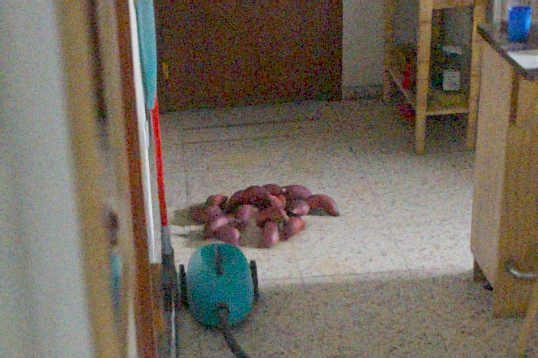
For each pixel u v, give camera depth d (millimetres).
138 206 3181
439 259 4324
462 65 5559
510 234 3749
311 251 4493
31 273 681
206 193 5128
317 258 4432
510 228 3740
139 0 2999
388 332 3873
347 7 5891
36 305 691
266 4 5901
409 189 4949
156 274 3652
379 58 6007
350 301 4095
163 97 6146
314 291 4190
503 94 3607
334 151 5444
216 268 3931
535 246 3765
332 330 3922
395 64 5917
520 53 3449
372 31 5942
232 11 5925
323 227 4683
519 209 3707
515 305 3870
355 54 6003
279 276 4326
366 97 6102
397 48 5757
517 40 3564
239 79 6092
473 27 5032
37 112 839
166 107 6183
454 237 4482
